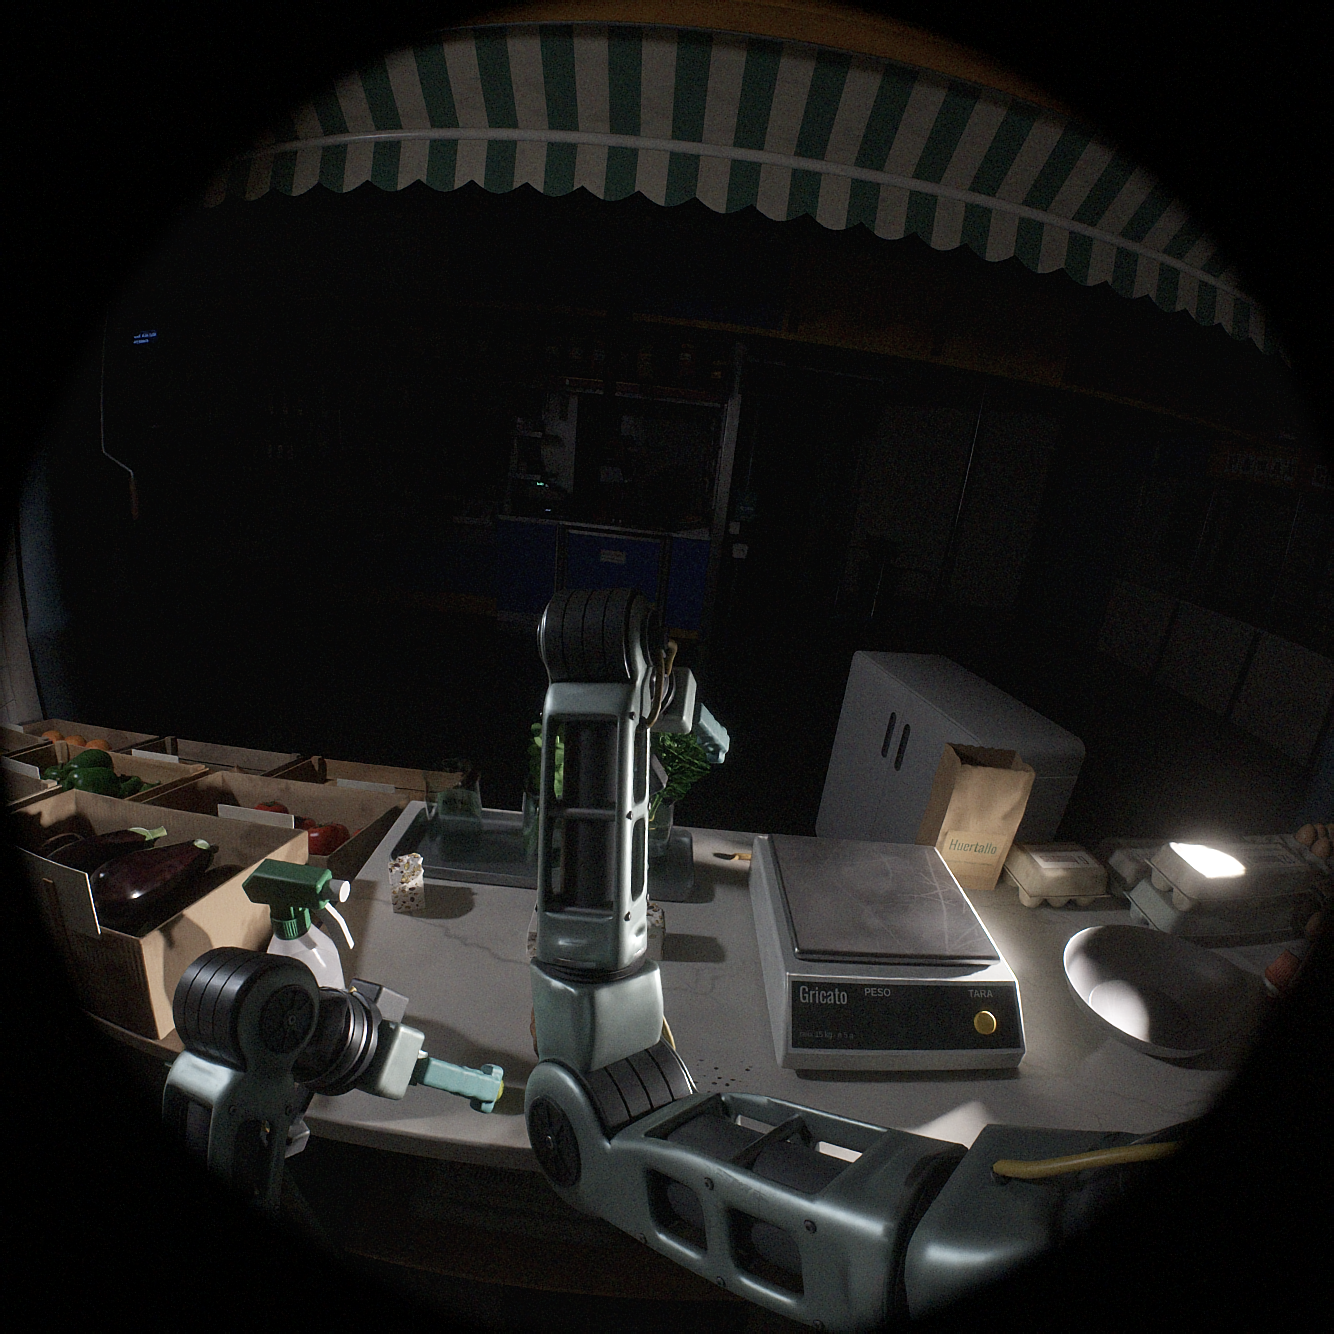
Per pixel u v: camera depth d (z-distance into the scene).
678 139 1.386
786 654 5.102
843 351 4.304
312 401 5.200
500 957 0.710
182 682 3.279
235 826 0.749
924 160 1.362
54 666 1.428
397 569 5.006
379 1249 0.675
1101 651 6.622
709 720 0.523
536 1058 0.590
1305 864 0.787
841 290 4.202
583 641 0.369
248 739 2.801
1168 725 4.491
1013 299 4.200
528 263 4.122
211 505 4.111
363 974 0.654
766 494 7.724
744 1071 0.603
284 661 3.757
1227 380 4.346
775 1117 0.307
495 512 4.916
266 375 5.511
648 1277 0.705
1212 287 1.474
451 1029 0.607
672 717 0.463
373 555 4.961
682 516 5.335
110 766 1.002
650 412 7.392
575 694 0.377
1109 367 4.356
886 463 7.618
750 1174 0.240
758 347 4.625
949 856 0.911
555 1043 0.352
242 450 5.749
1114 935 0.773
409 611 5.072
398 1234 0.704
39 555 1.326
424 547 4.944
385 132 1.344
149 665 3.433
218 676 3.420
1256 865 0.785
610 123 1.352
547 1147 0.332
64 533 4.793
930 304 4.111
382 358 4.755
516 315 4.199
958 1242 0.166
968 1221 0.173
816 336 4.134
